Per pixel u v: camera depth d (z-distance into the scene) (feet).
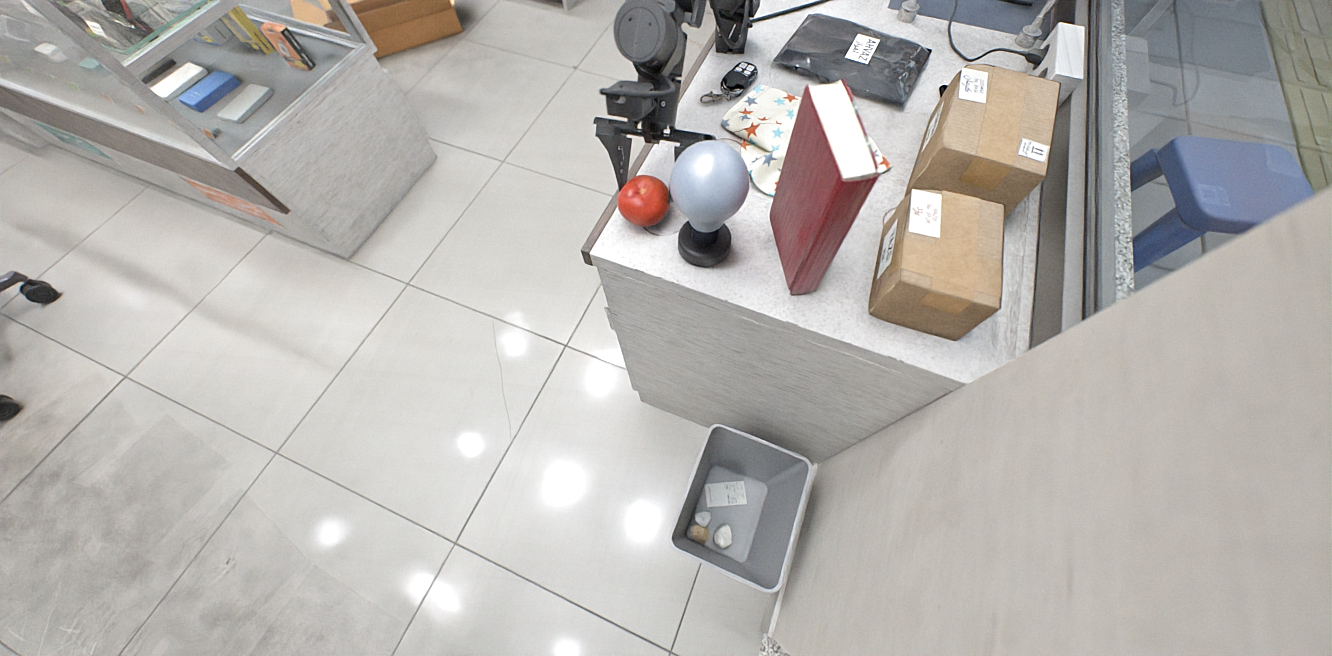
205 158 3.708
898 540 1.861
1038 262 2.015
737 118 2.372
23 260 5.033
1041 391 1.330
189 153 3.756
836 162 1.380
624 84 1.690
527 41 6.651
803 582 2.910
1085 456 1.090
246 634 3.450
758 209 2.190
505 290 4.767
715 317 2.143
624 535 3.714
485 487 3.898
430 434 4.107
